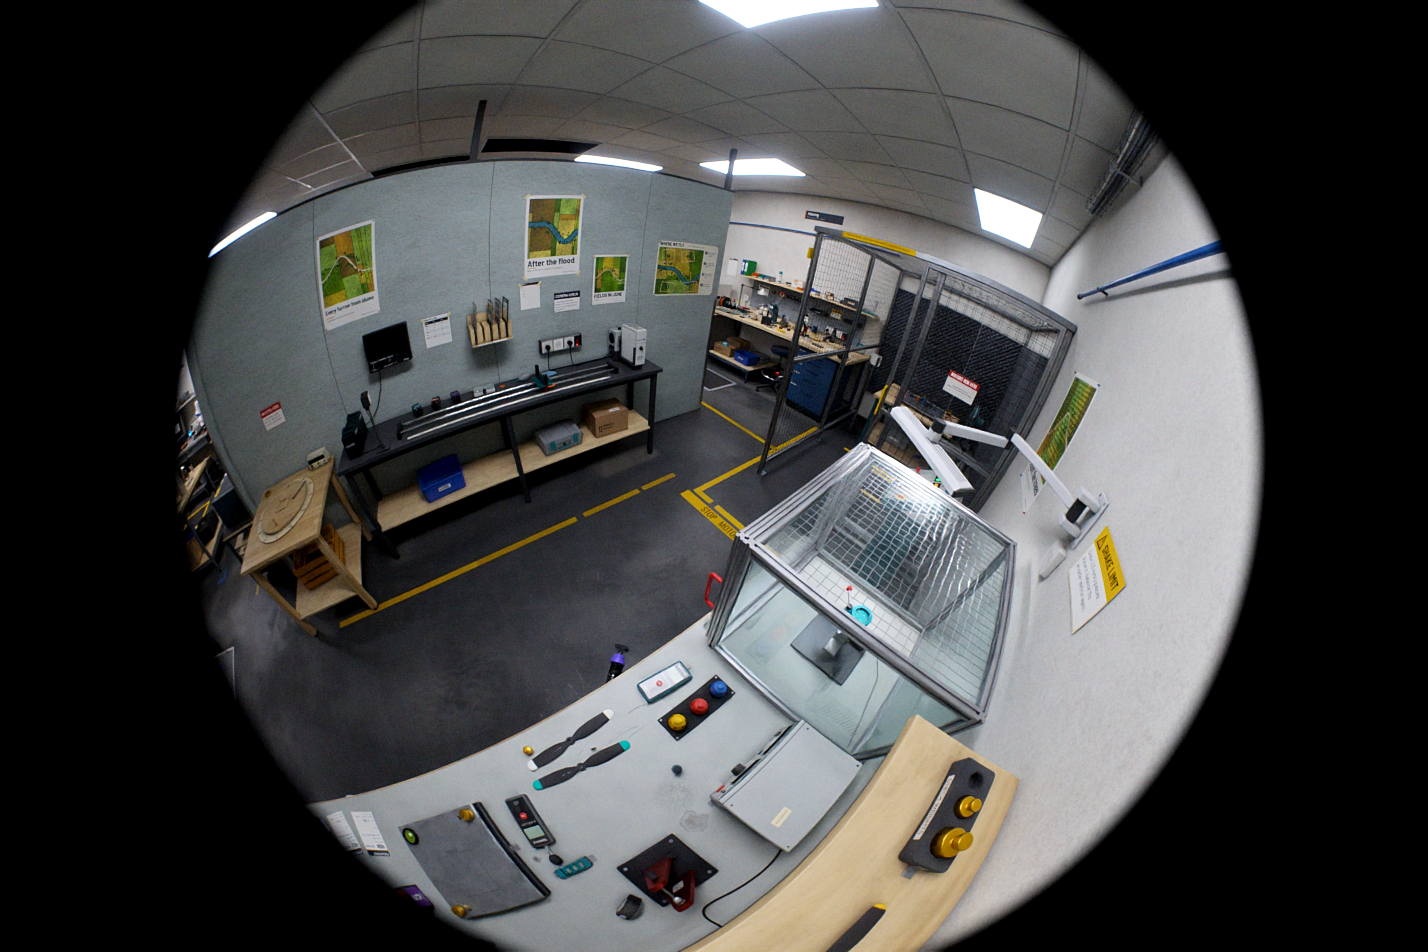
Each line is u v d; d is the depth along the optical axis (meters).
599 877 0.269
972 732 0.387
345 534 1.299
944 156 1.156
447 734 0.862
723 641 0.915
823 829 0.434
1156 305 0.241
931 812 0.169
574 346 2.336
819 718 0.725
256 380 0.509
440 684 1.066
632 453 3.030
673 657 0.848
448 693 1.048
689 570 2.112
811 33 0.482
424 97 0.500
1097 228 0.637
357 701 0.685
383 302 1.146
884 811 0.192
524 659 1.380
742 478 2.985
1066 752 0.132
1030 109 0.338
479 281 1.584
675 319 2.964
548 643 1.501
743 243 4.710
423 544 1.729
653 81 1.015
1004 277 2.381
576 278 2.085
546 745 0.547
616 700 0.707
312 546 0.998
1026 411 1.299
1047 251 1.610
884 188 2.319
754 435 3.614
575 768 0.514
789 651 0.908
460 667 1.198
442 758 0.739
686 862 0.344
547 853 0.288
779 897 0.109
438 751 0.759
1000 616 0.492
